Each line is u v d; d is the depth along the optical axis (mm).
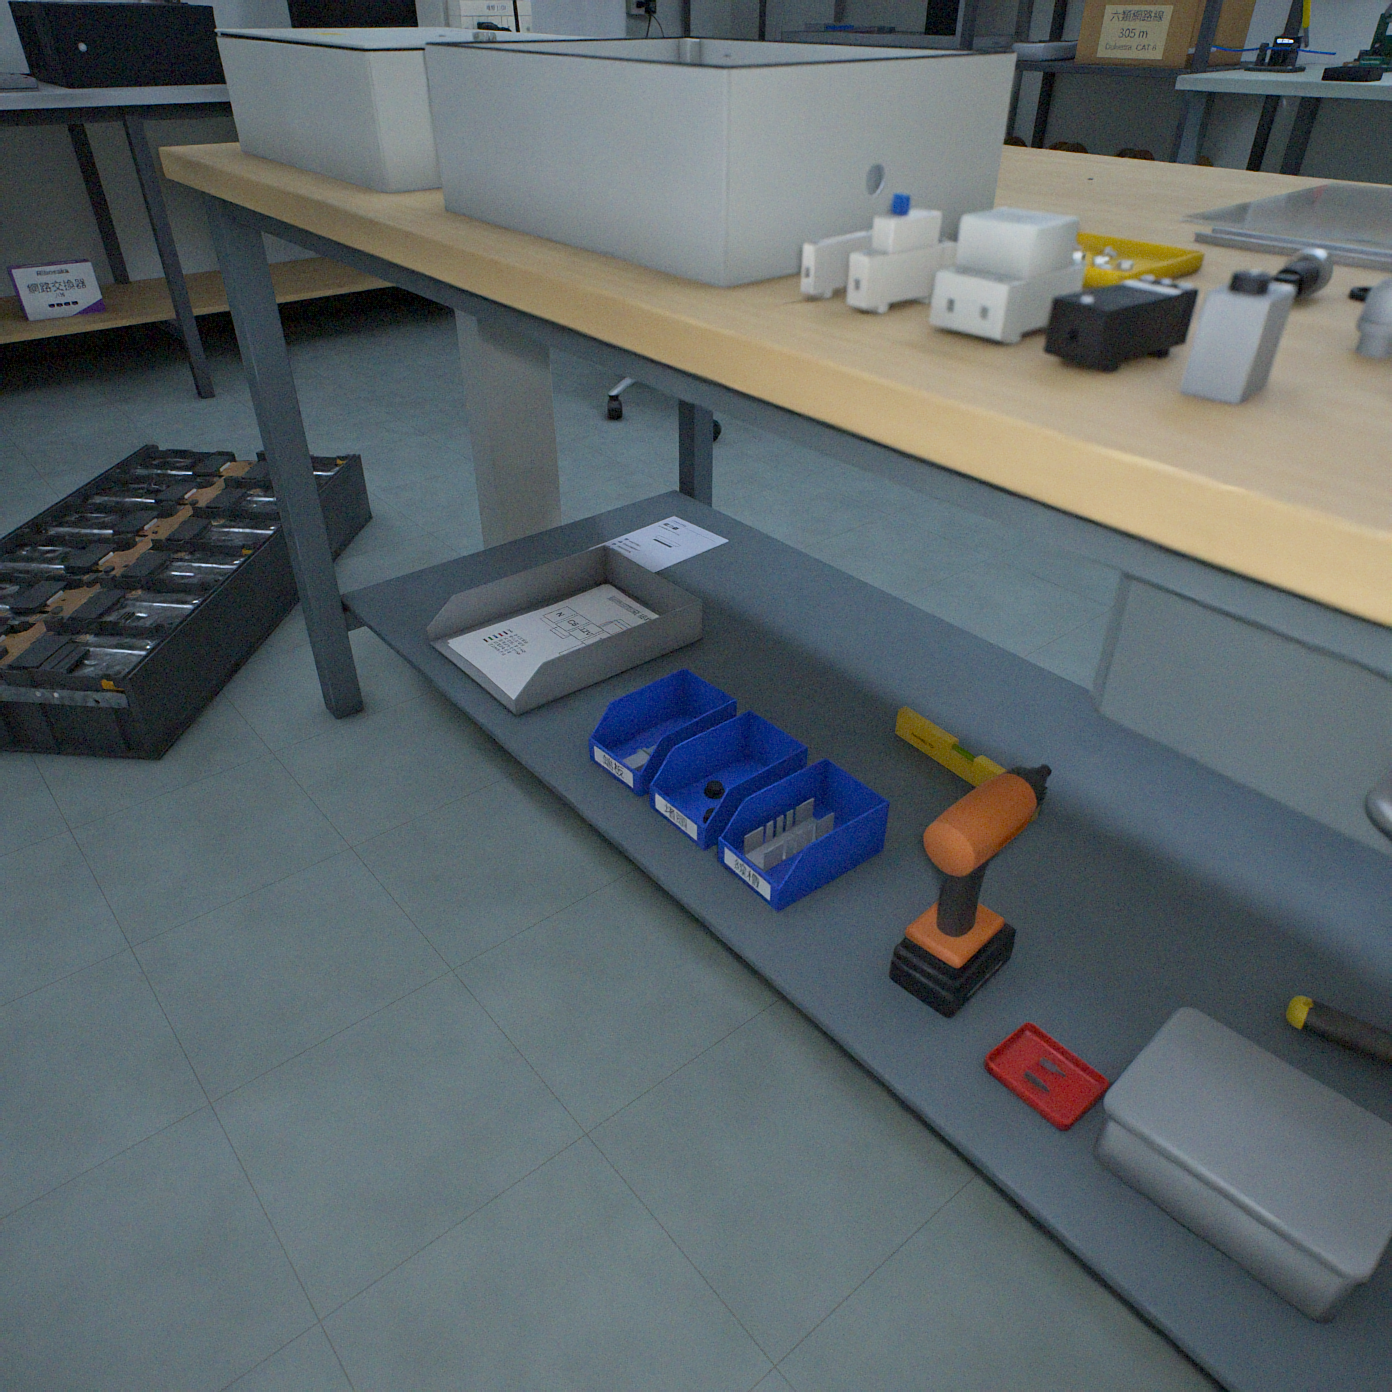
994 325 611
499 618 1674
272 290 1436
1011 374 574
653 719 1425
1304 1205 792
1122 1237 852
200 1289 1014
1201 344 528
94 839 1545
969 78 805
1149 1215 868
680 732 1311
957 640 1635
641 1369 955
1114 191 1092
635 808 1295
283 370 1490
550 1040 1250
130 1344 974
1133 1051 1001
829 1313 995
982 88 818
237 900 1442
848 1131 1152
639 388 3318
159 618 1810
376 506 2548
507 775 1673
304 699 1851
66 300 3124
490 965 1346
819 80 717
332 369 3465
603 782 1337
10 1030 1264
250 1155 1128
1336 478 450
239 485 2292
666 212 756
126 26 2791
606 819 1277
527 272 796
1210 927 1134
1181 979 1074
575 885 1467
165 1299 1006
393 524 2462
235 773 1676
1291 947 1111
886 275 671
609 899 1444
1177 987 1065
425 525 2458
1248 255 828
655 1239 1052
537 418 1945
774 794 1222
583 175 815
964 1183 1103
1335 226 925
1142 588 556
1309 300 708
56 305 3116
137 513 2144
